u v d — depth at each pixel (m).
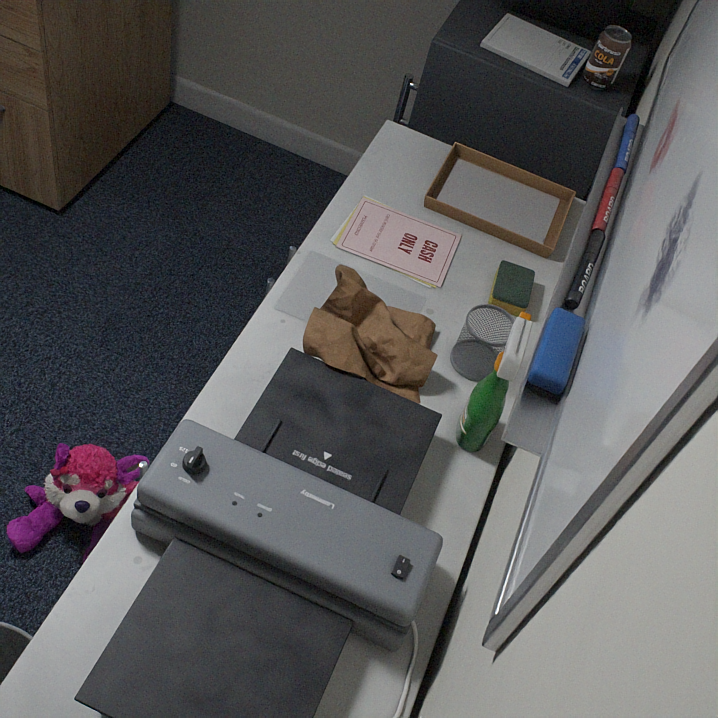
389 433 1.254
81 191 2.546
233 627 1.041
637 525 0.515
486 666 0.787
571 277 1.079
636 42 1.928
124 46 2.401
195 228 2.544
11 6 1.987
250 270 2.485
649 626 0.423
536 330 1.508
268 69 2.666
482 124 1.862
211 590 1.064
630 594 0.472
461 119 1.873
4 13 2.009
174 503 1.072
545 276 1.596
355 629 1.091
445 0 2.305
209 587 1.066
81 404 2.109
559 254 1.641
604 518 0.574
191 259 2.466
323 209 2.700
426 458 1.300
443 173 1.715
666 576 0.429
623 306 0.831
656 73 1.713
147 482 1.079
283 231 2.607
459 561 1.206
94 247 2.423
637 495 0.543
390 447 1.240
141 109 2.655
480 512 1.262
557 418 0.914
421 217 1.629
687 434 0.493
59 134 2.273
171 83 2.826
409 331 1.428
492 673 0.747
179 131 2.793
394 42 2.445
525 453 1.167
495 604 0.781
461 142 1.913
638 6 2.133
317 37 2.525
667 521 0.464
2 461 1.978
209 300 2.387
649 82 1.783
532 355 0.970
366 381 1.304
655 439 0.504
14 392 2.093
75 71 2.220
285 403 1.251
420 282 1.523
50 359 2.170
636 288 0.803
